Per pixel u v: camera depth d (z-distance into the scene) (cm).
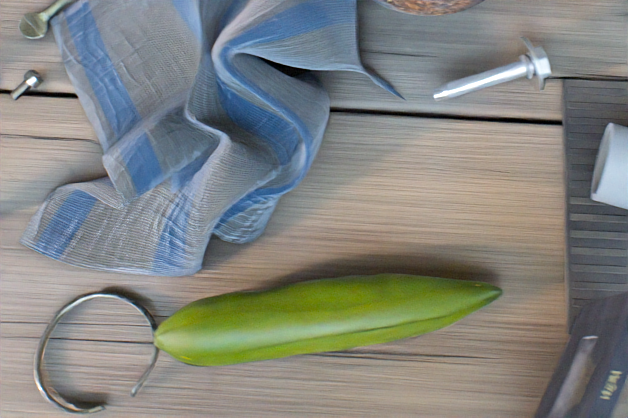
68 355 52.3
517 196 55.6
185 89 57.2
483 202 55.5
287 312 49.4
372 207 55.3
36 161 56.3
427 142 56.8
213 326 48.8
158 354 52.3
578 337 49.5
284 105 52.5
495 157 56.4
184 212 52.4
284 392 51.6
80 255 53.5
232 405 51.4
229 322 49.0
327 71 58.4
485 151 56.6
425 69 58.5
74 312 53.1
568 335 52.7
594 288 53.3
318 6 54.9
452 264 54.1
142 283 53.7
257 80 52.8
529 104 57.7
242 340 48.9
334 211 55.2
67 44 58.8
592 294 53.2
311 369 52.1
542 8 60.0
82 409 51.3
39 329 52.8
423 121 57.2
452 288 51.3
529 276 53.9
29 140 56.7
